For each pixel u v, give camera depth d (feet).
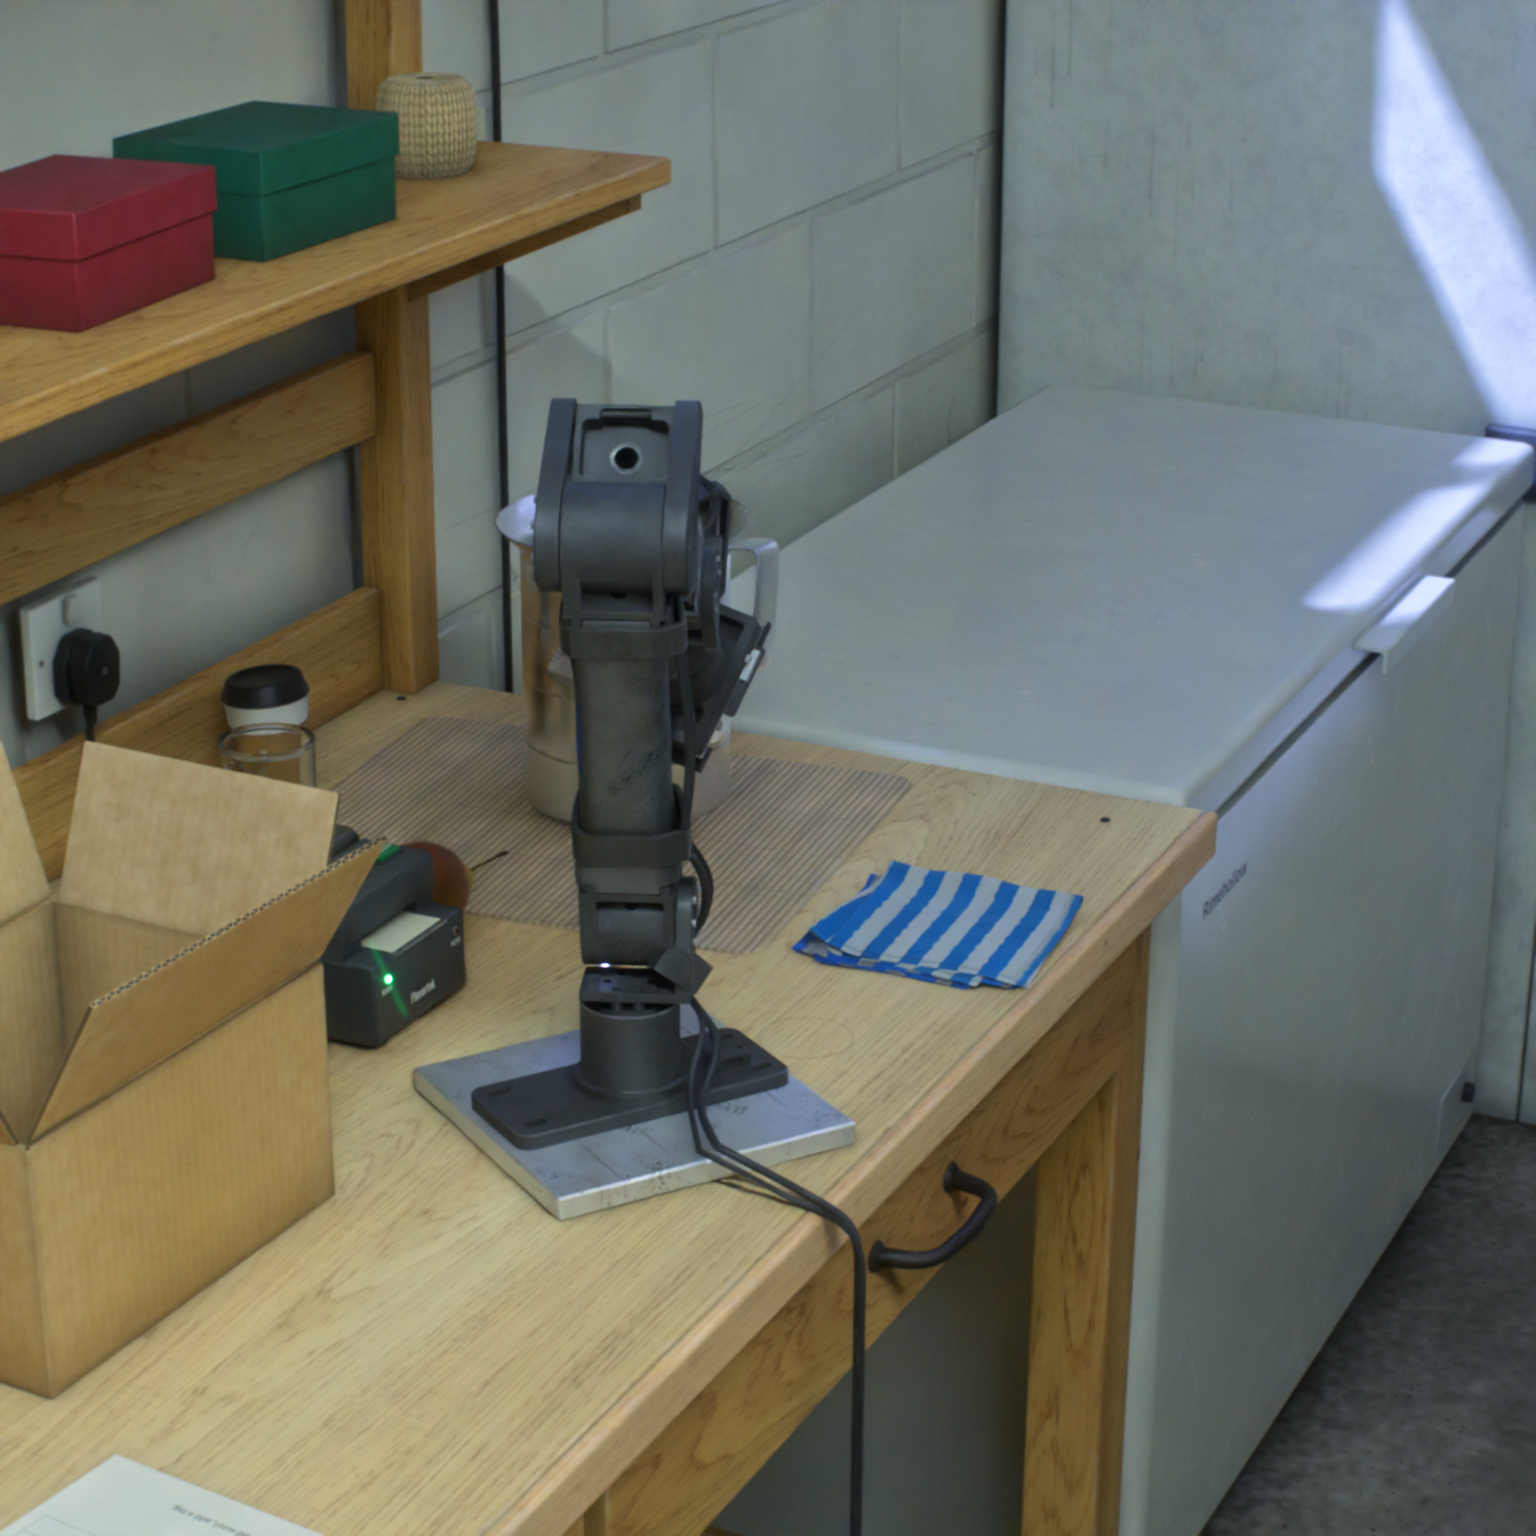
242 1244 6.363
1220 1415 10.492
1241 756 9.466
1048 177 13.037
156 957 6.638
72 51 7.849
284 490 8.993
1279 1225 10.757
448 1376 6.004
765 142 11.278
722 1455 6.515
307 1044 6.449
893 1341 10.001
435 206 8.023
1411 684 11.186
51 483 7.841
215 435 8.394
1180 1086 9.491
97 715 8.389
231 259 7.491
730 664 7.663
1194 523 11.326
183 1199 6.164
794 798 8.597
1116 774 9.155
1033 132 13.002
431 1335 6.137
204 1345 6.093
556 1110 6.797
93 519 7.990
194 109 8.333
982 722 9.526
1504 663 12.441
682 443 6.384
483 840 8.327
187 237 7.173
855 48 11.803
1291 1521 10.834
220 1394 5.936
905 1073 7.155
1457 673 11.771
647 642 6.375
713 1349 6.192
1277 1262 10.814
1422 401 12.683
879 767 8.826
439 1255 6.414
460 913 7.439
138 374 6.691
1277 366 12.888
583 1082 6.871
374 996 7.166
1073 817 8.507
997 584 10.695
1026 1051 7.498
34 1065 6.757
